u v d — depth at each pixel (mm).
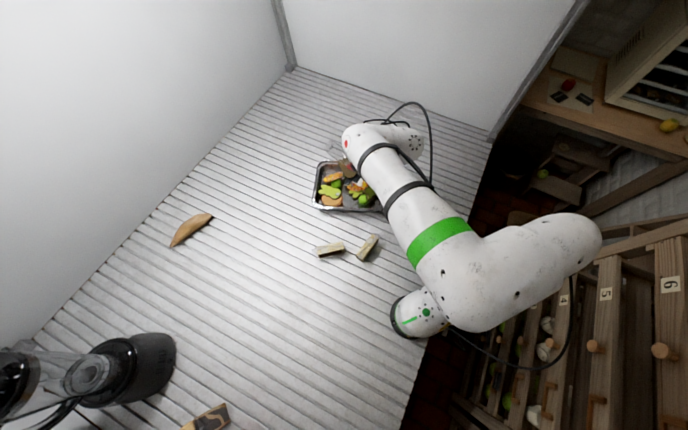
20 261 770
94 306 926
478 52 1041
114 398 689
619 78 1164
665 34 986
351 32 1209
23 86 643
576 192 1787
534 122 1862
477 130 1330
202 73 1052
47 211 781
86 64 730
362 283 977
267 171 1211
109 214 944
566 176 2101
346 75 1433
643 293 777
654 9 1170
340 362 861
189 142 1124
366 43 1221
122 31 772
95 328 894
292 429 782
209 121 1174
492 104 1198
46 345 869
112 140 860
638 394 664
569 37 1383
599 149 1691
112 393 688
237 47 1152
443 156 1257
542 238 381
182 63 966
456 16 971
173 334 891
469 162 1239
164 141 1022
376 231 1072
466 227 404
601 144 1778
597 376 666
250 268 1008
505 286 338
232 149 1250
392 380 841
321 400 815
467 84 1171
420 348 884
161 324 914
